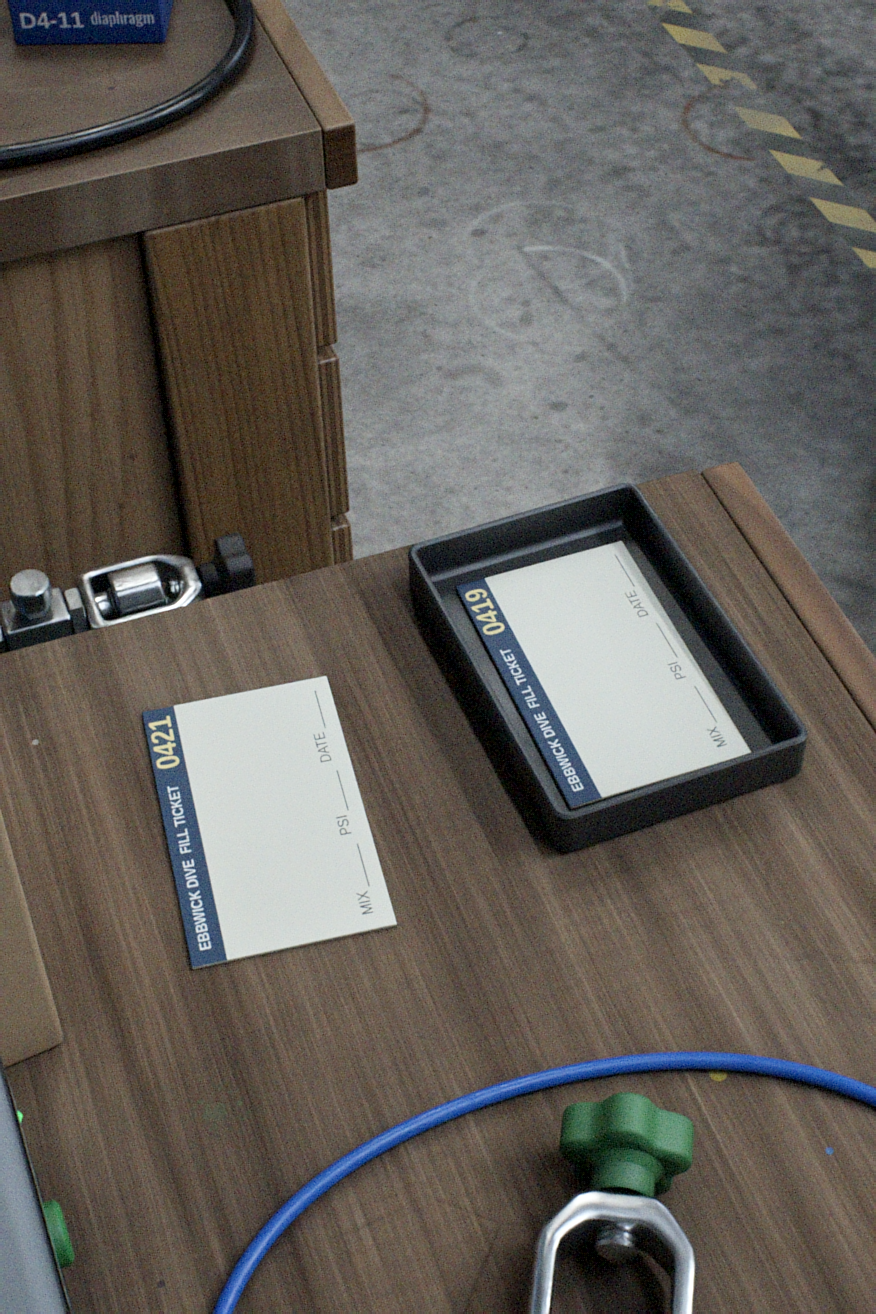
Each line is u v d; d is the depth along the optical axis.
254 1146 0.663
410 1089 0.676
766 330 2.366
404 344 2.368
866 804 0.751
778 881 0.729
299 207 1.096
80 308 1.106
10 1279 0.508
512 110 2.695
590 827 0.732
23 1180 0.530
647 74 2.744
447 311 2.408
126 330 1.126
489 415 2.278
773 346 2.346
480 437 2.253
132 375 1.148
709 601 0.795
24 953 0.649
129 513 1.217
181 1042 0.691
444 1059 0.683
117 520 1.218
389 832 0.749
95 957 0.715
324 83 1.096
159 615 0.828
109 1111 0.673
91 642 0.819
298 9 2.886
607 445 2.238
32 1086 0.681
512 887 0.730
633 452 2.229
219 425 1.181
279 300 1.134
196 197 1.069
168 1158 0.661
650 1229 0.613
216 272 1.107
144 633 0.821
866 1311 0.619
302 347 1.162
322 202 1.132
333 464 1.269
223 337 1.139
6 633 1.045
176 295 1.108
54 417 1.150
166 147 1.058
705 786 0.741
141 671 0.807
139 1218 0.647
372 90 2.738
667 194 2.555
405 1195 0.650
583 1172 0.642
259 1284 0.631
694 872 0.732
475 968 0.707
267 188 1.080
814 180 2.566
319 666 0.806
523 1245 0.637
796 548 0.844
